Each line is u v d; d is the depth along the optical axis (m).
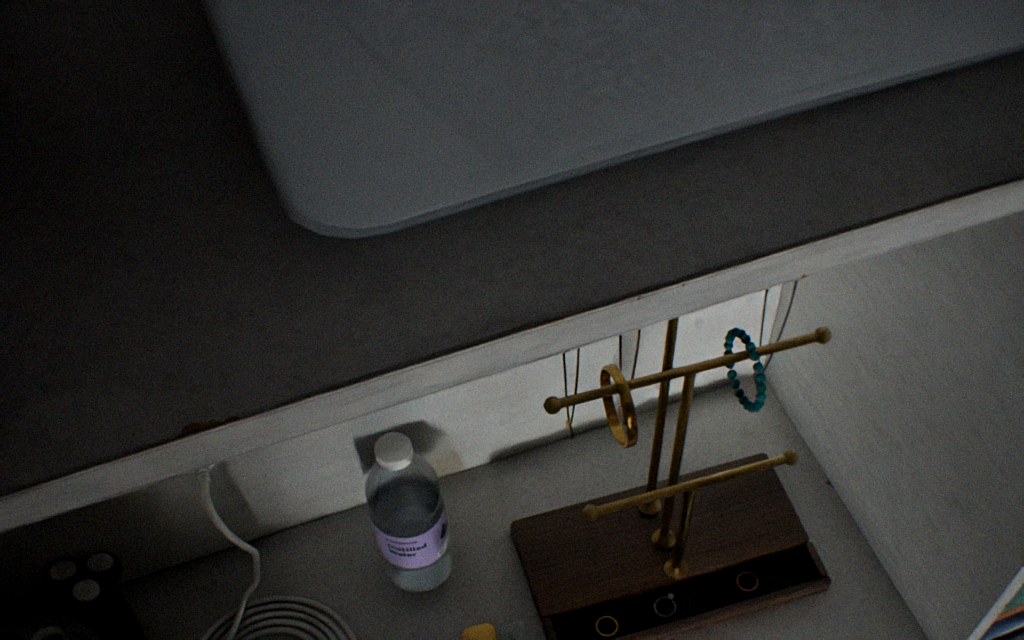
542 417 1.045
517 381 0.985
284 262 0.377
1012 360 0.701
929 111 0.401
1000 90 0.406
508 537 1.025
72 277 0.381
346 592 1.004
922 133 0.394
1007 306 0.688
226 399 0.344
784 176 0.385
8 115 0.440
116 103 0.438
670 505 0.930
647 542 0.989
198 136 0.421
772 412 1.085
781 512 0.996
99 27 0.472
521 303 0.358
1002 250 0.675
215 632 0.989
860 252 0.379
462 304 0.360
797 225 0.370
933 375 0.802
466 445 1.039
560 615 0.960
